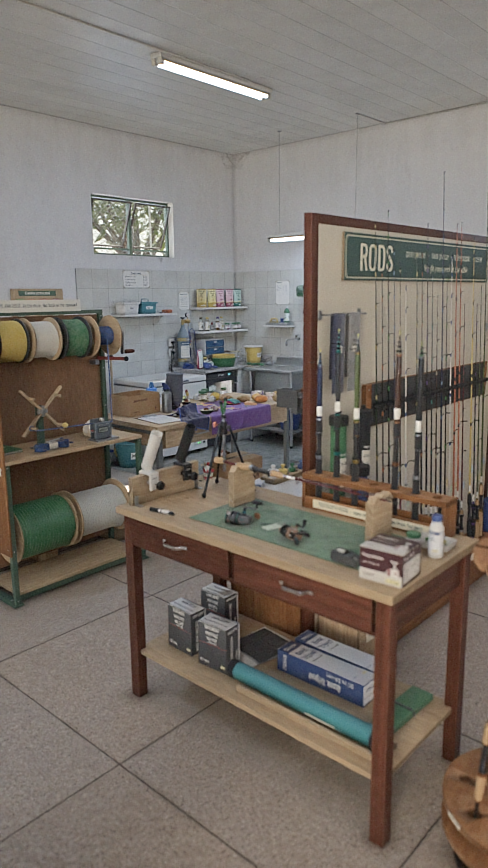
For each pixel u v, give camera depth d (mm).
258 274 8080
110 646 3280
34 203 6236
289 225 7672
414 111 6271
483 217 6170
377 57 4835
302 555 2169
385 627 1926
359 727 2194
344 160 7059
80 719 2716
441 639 3306
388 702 1970
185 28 4269
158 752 2513
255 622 3047
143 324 7359
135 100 5802
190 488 2941
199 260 7883
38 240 6312
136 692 2861
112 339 4136
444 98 5871
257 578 2232
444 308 3525
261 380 7642
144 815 2210
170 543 2521
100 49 4610
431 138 6388
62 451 3794
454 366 3705
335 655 2597
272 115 6337
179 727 2656
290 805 2244
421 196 6544
